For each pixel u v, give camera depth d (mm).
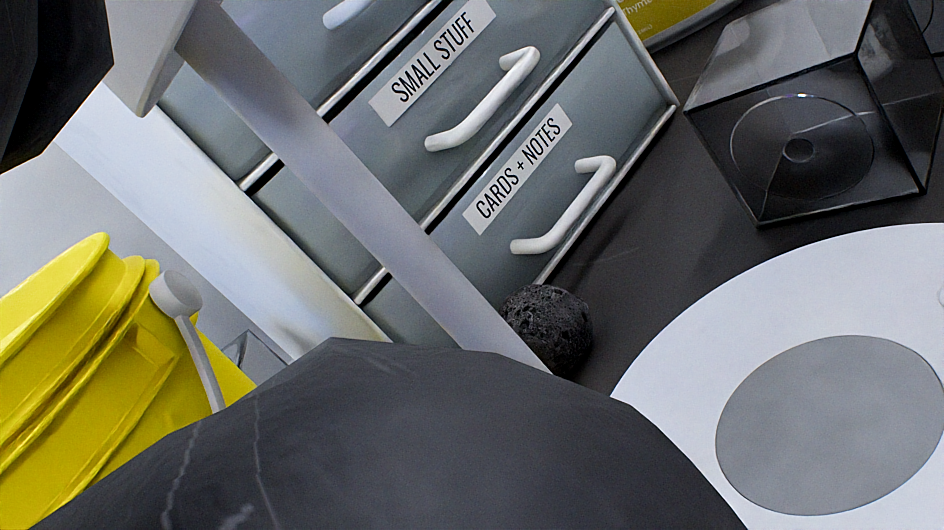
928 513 222
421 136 498
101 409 229
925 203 335
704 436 291
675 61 617
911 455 237
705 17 618
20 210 546
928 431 239
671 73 604
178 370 258
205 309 615
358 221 195
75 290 240
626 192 506
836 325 291
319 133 186
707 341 328
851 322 288
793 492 252
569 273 474
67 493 213
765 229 388
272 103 180
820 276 315
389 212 197
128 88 142
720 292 346
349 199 192
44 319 222
